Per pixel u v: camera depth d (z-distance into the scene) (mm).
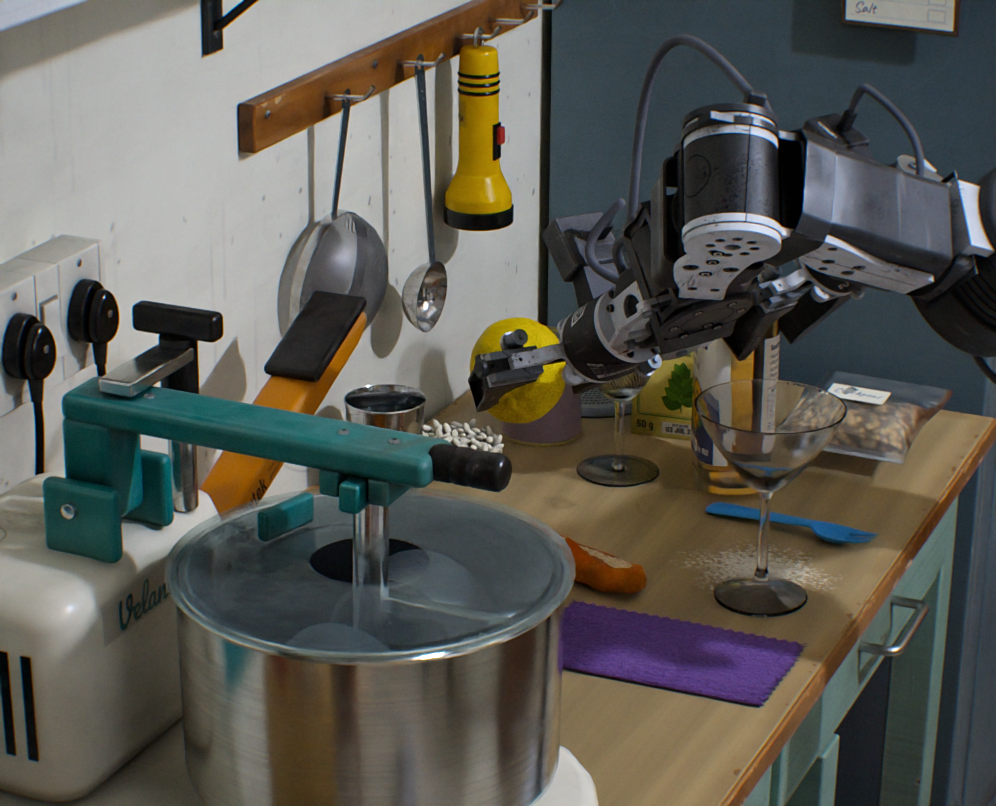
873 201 1513
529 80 2488
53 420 1776
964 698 2568
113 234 1812
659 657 1884
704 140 1485
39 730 1463
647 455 2277
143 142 1830
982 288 1570
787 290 2048
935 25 2296
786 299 2049
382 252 2100
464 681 1369
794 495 2191
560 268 1768
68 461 1493
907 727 2447
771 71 2404
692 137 1494
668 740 1772
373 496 1409
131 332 1858
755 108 1487
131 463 1506
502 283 2505
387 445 1411
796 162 1529
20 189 1690
